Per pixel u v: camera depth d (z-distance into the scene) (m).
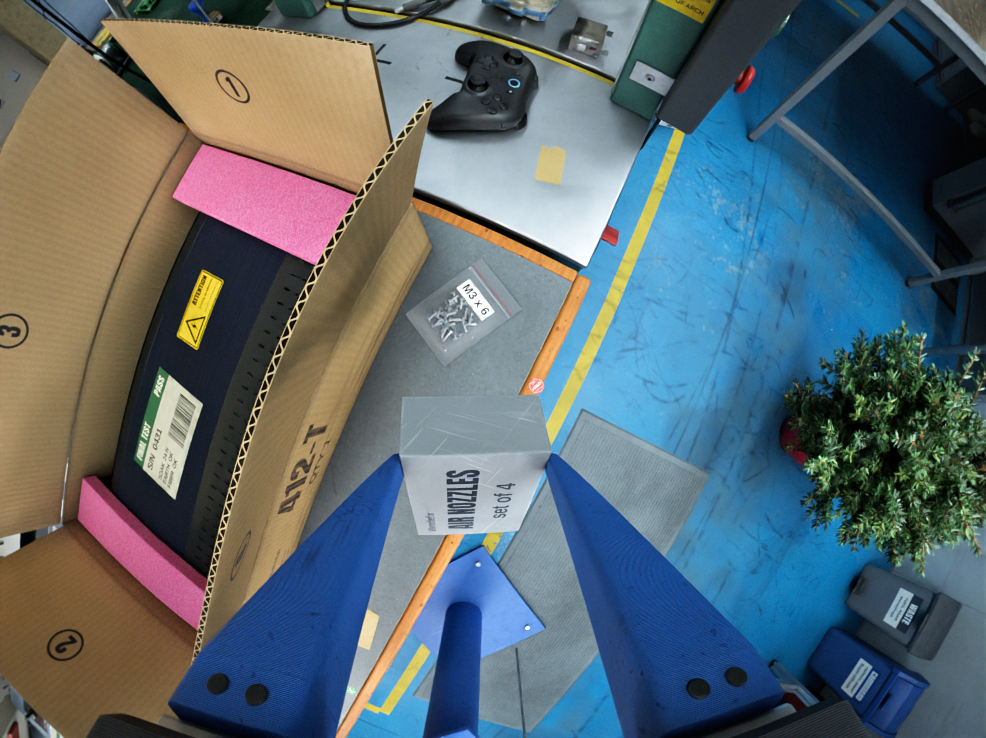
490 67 0.364
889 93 1.277
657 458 1.244
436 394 0.400
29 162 0.154
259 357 0.331
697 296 1.254
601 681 1.233
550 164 0.403
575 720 1.229
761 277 1.256
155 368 0.330
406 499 0.398
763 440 1.247
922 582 1.029
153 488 0.329
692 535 1.242
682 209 1.259
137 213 0.278
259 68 0.170
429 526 0.203
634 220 1.258
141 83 0.479
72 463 0.289
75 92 0.160
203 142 0.314
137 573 0.303
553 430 1.248
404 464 0.149
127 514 0.317
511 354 0.401
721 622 0.061
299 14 0.399
